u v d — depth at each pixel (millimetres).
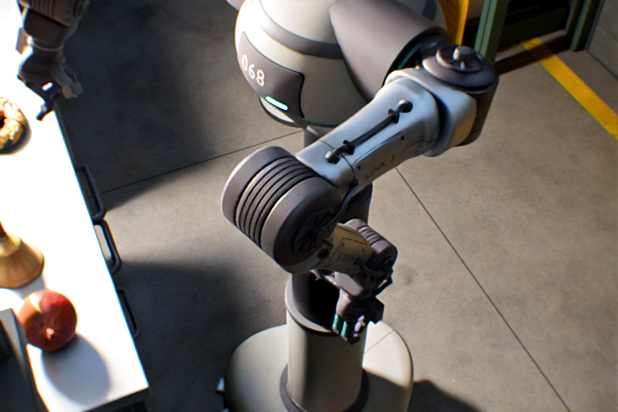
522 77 2685
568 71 2706
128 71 2703
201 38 2824
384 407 1603
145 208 2296
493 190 2344
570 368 1951
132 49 2782
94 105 2589
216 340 2005
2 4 1512
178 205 2304
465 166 2409
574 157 2435
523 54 2767
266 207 662
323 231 676
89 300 1063
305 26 852
